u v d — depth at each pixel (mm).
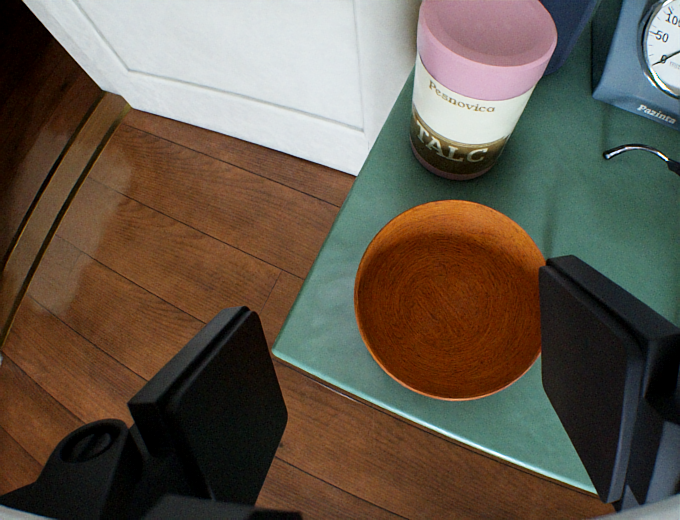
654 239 283
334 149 1027
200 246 1123
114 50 949
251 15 667
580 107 318
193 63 897
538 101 322
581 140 310
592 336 54
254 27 698
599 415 53
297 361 283
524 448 255
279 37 704
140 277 1114
